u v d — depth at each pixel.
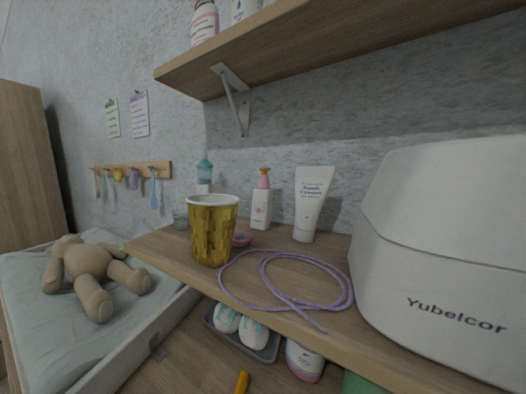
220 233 0.225
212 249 0.233
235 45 0.250
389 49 0.265
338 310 0.164
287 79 0.351
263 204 0.350
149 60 0.567
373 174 0.302
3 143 0.959
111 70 0.703
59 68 1.002
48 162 1.126
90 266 0.542
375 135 0.291
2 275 0.576
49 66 1.086
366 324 0.152
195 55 0.277
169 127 0.571
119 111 0.725
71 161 1.176
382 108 0.281
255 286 0.203
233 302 0.191
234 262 0.253
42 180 1.115
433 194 0.111
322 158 0.341
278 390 0.347
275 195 0.409
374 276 0.140
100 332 0.408
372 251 0.146
